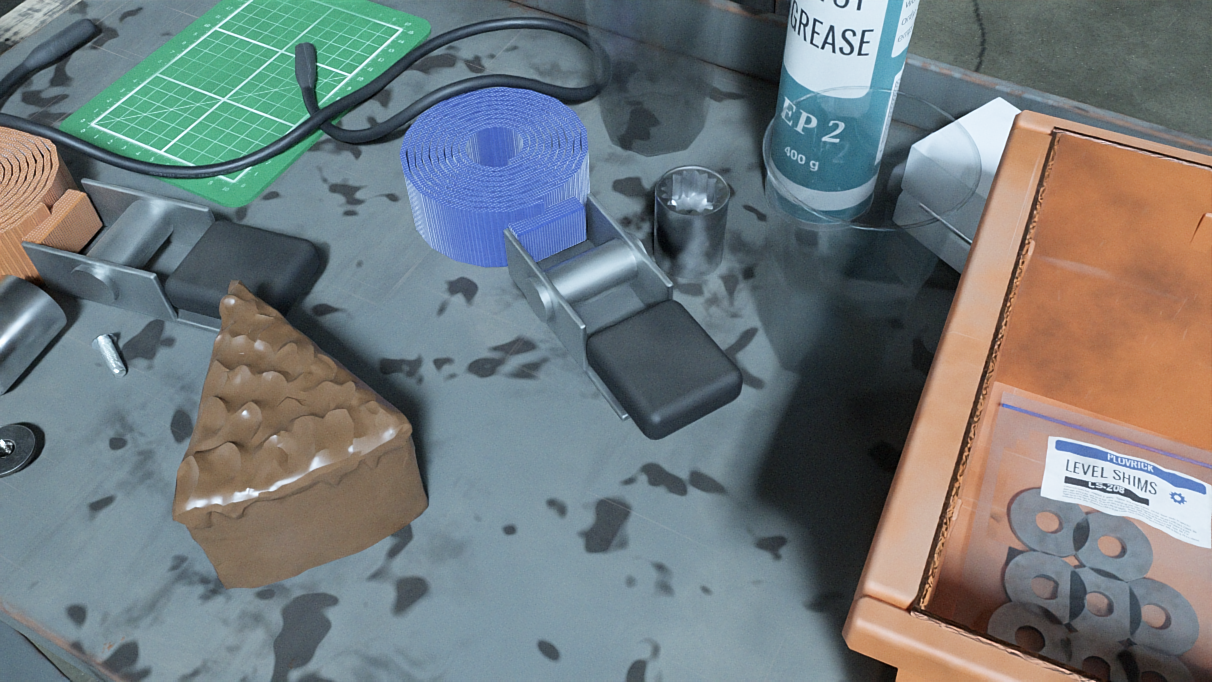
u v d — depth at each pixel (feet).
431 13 2.150
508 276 1.694
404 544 1.396
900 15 1.459
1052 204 1.315
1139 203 1.267
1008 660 0.848
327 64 2.032
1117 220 1.293
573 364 1.581
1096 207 1.293
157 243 1.665
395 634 1.318
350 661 1.296
